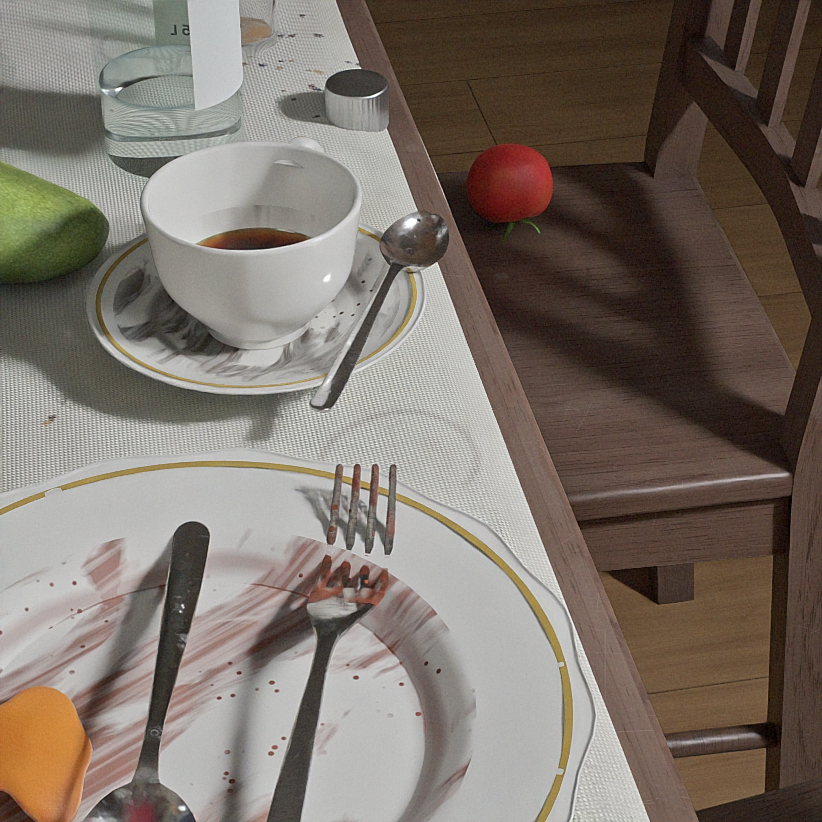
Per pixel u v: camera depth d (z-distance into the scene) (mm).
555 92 2592
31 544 670
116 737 615
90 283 801
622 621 1771
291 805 575
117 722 621
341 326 799
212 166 801
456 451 736
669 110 1476
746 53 1390
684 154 1502
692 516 1239
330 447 742
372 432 747
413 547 668
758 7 1371
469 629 638
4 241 805
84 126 942
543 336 1339
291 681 636
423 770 604
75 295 829
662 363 1314
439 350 790
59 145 930
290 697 630
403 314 787
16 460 739
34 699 618
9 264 809
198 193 802
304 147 798
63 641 651
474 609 644
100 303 791
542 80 2619
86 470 696
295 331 789
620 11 2789
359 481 681
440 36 2724
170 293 769
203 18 855
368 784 600
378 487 680
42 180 829
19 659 644
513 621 637
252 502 688
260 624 658
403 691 632
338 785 600
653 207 1477
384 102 937
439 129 2510
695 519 1240
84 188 900
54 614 658
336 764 607
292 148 799
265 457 702
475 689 618
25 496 684
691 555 1259
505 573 653
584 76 2629
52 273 821
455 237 868
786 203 1280
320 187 800
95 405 766
